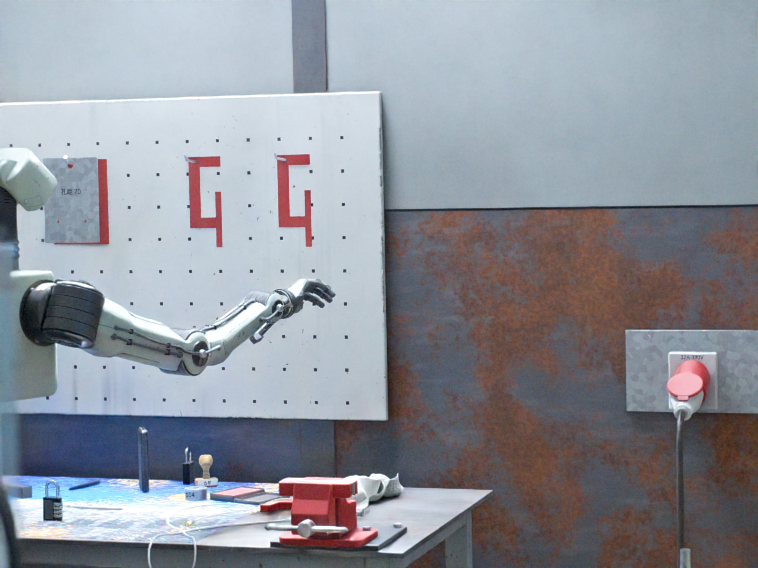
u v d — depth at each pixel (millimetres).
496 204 4386
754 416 4249
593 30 4297
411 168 4439
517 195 4371
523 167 4363
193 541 3863
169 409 4628
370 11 4443
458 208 4423
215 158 4552
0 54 4722
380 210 4444
